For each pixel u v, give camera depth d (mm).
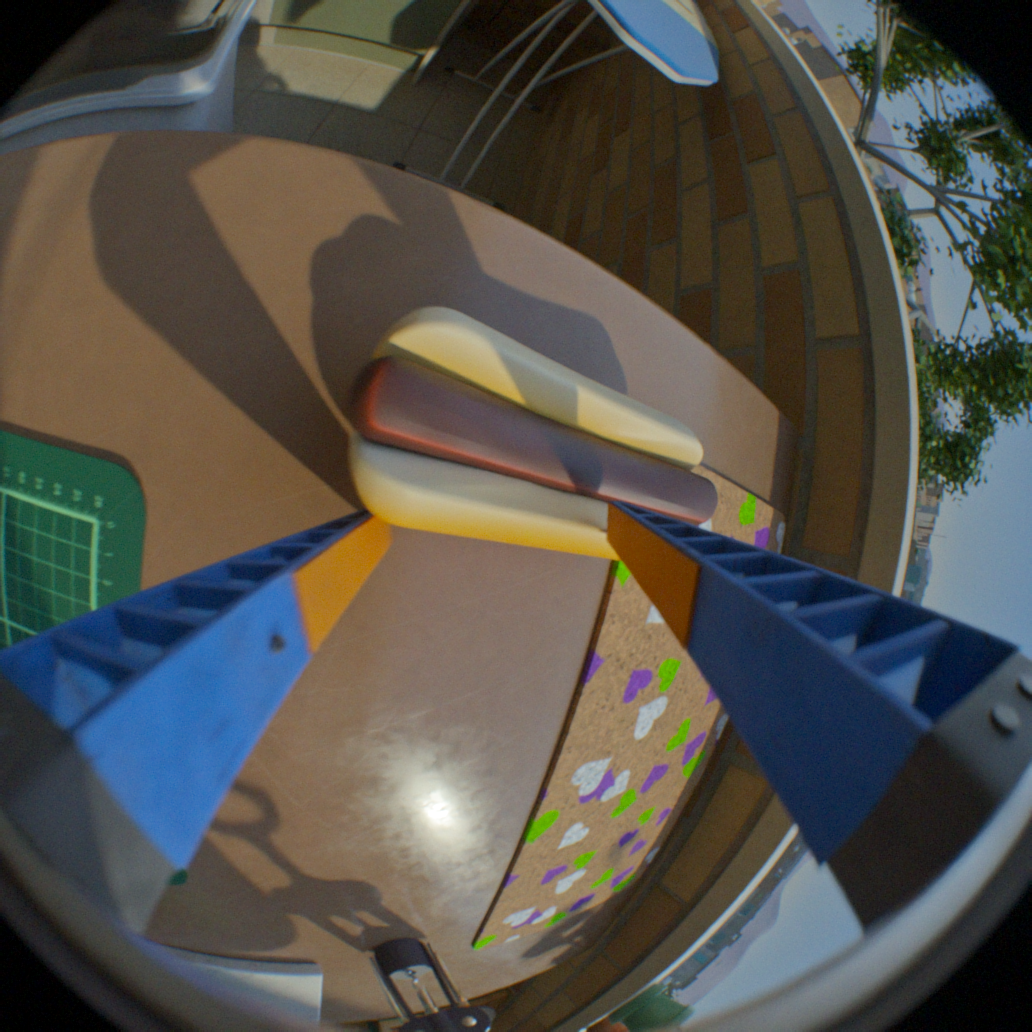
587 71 773
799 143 268
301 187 100
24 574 64
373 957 156
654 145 524
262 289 103
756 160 340
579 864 235
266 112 593
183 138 66
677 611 73
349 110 717
